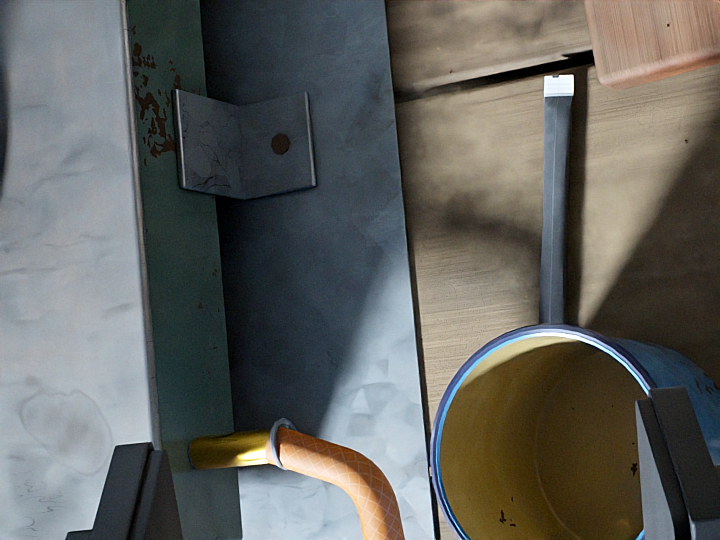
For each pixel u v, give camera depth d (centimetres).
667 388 26.0
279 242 75.9
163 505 25.8
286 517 74.9
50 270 71.0
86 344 70.0
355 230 74.2
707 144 67.5
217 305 73.9
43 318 71.0
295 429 69.9
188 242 72.7
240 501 76.0
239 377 76.4
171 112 73.0
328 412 74.3
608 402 68.3
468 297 71.8
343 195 74.6
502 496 66.3
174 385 70.5
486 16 72.2
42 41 72.0
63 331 70.5
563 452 69.1
